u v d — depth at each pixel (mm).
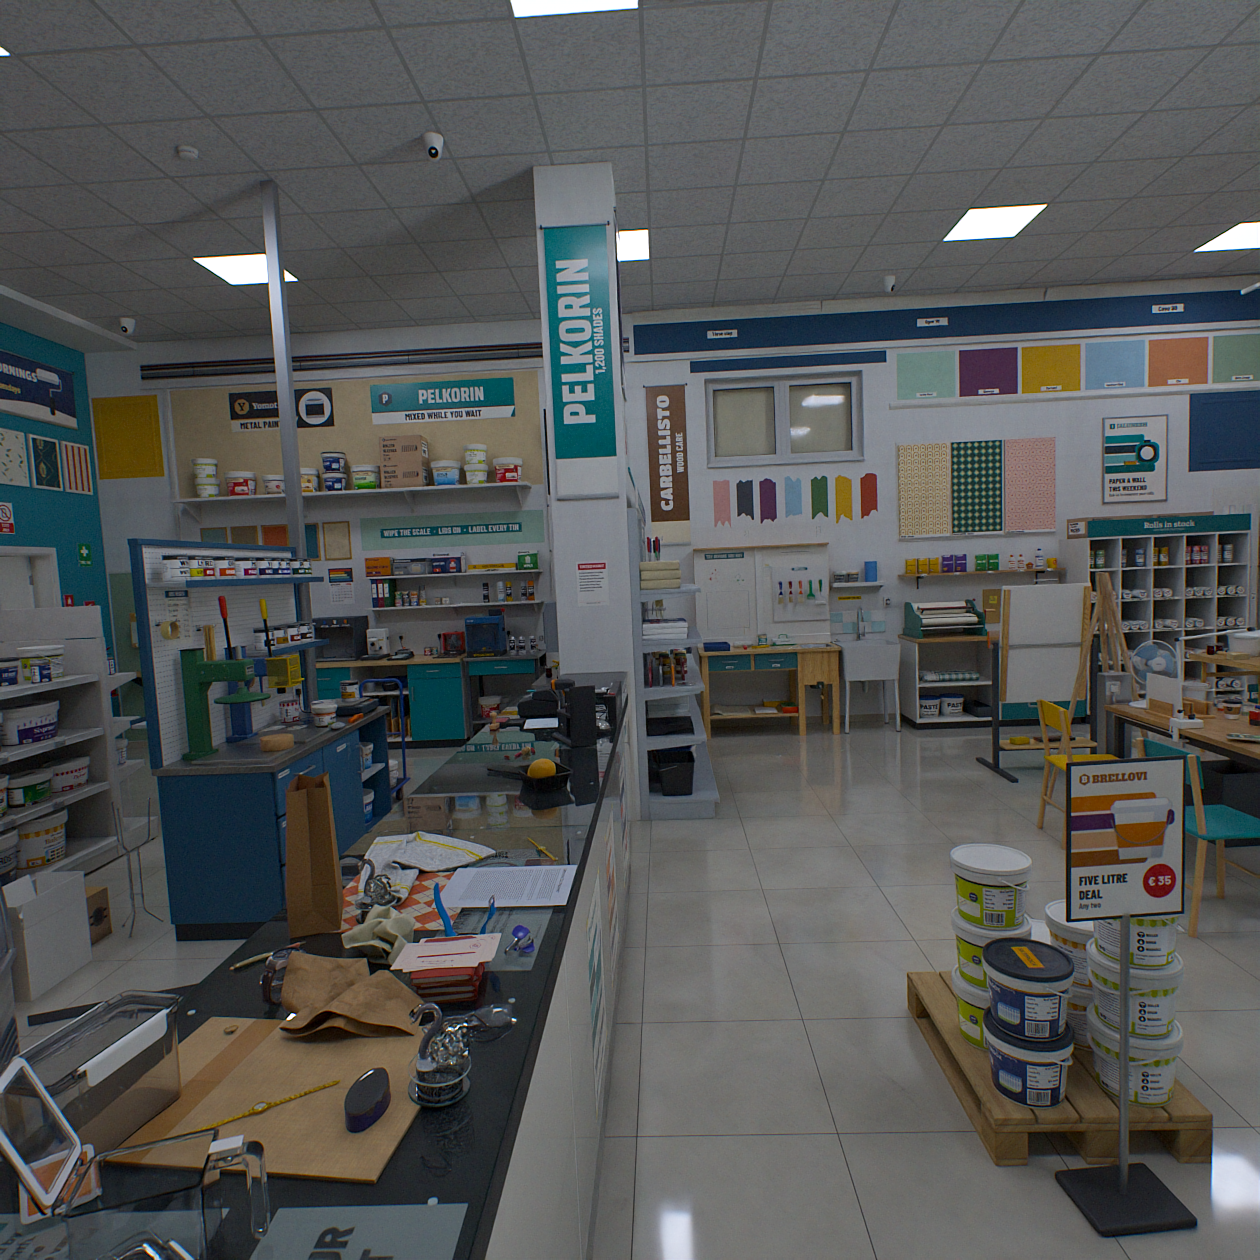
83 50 3792
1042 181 5593
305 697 5332
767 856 4631
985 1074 2389
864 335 8005
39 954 3407
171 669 3922
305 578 4974
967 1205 2088
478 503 8298
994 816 5151
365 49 3880
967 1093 2489
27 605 7747
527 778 2497
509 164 5029
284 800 3860
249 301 7244
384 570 8171
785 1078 2635
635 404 8150
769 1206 2114
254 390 8286
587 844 2013
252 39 3769
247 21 3647
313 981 1275
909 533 8126
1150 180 5653
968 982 2521
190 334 8108
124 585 8516
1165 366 7921
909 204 5863
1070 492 8060
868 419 8074
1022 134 4948
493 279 6976
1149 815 1987
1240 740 3824
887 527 8159
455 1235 830
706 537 8238
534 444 8223
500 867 1840
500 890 1706
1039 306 7918
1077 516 8077
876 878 4242
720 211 5837
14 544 7316
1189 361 7908
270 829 3789
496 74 4119
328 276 6736
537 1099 1347
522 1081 1081
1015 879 2414
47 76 3973
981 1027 2492
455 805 2392
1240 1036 2748
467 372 8187
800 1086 2591
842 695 8324
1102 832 1983
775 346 8048
